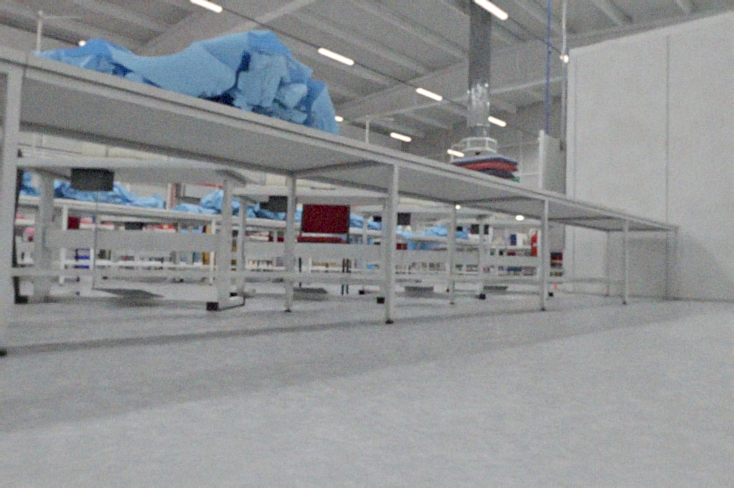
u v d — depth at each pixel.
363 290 4.919
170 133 2.205
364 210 4.930
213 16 16.557
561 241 7.399
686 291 5.923
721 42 5.829
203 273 2.160
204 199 6.582
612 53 6.557
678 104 6.067
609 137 6.530
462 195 3.796
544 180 7.054
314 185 4.208
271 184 4.229
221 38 1.972
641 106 6.315
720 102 5.807
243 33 2.009
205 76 1.887
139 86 1.677
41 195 3.160
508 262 6.001
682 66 6.060
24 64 1.464
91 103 1.812
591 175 6.645
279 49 2.236
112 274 1.908
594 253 6.574
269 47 2.218
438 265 15.039
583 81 6.767
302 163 2.774
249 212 6.573
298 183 4.217
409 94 23.200
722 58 5.816
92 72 1.579
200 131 2.157
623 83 6.458
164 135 2.243
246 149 2.472
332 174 3.081
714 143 5.823
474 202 4.016
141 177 3.313
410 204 5.183
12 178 1.447
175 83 1.822
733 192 5.690
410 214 4.958
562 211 4.611
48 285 3.207
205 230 8.170
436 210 4.887
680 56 6.078
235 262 8.788
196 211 6.232
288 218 3.019
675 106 6.085
